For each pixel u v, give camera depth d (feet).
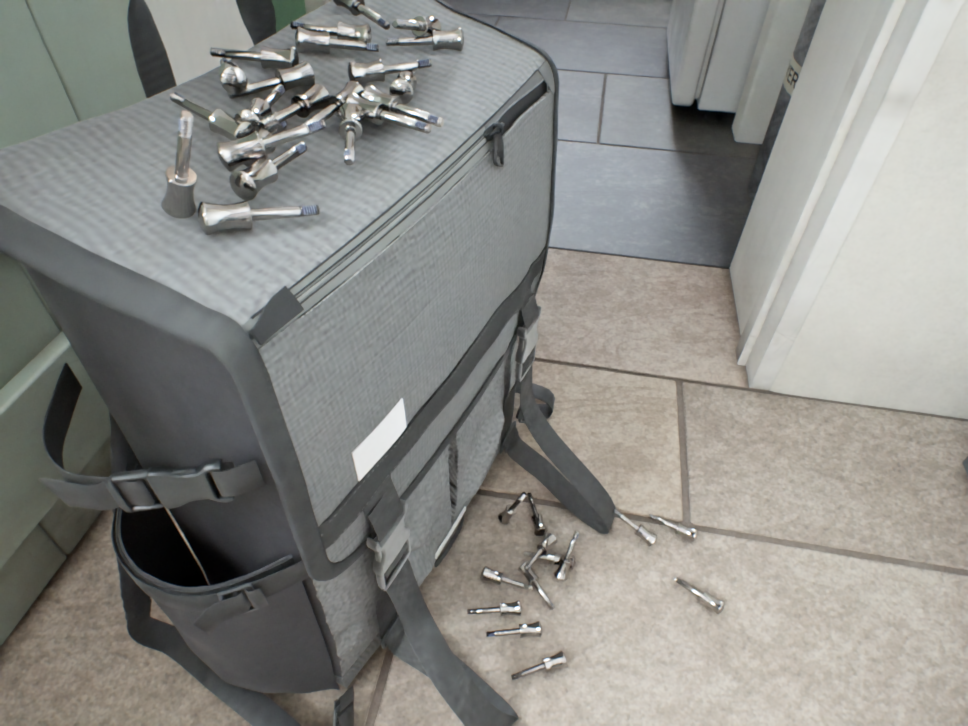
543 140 1.715
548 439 2.397
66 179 1.052
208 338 0.916
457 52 1.592
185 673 2.070
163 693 2.026
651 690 2.051
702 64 4.808
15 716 1.973
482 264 1.517
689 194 4.315
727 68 4.782
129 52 2.215
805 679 2.081
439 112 1.412
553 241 3.887
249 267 1.008
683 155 4.724
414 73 1.455
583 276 3.636
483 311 1.620
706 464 2.697
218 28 2.931
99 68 2.099
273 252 1.039
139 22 1.260
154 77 1.332
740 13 4.518
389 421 1.343
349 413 1.204
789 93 3.744
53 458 1.161
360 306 1.133
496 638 2.163
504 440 2.467
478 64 1.567
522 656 2.121
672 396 2.976
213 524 1.493
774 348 2.830
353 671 1.945
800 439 2.801
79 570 2.320
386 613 1.908
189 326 0.921
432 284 1.315
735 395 2.985
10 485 1.937
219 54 1.398
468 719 1.769
